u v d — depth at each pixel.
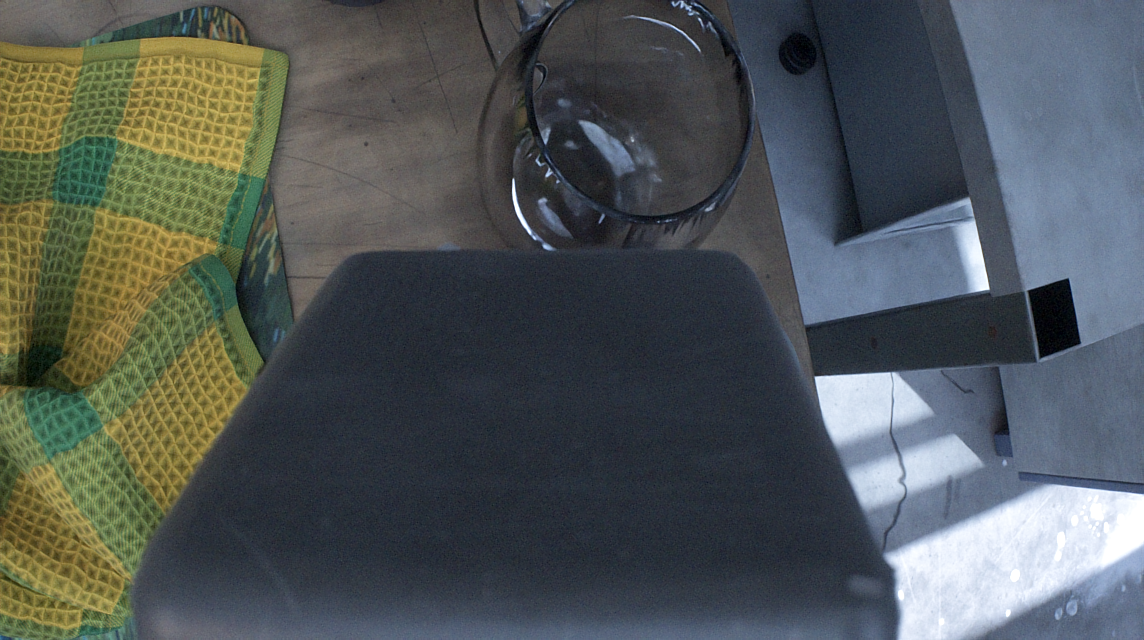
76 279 0.317
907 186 0.631
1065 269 0.313
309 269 0.342
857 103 0.684
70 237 0.310
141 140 0.318
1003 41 0.318
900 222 0.614
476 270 0.053
